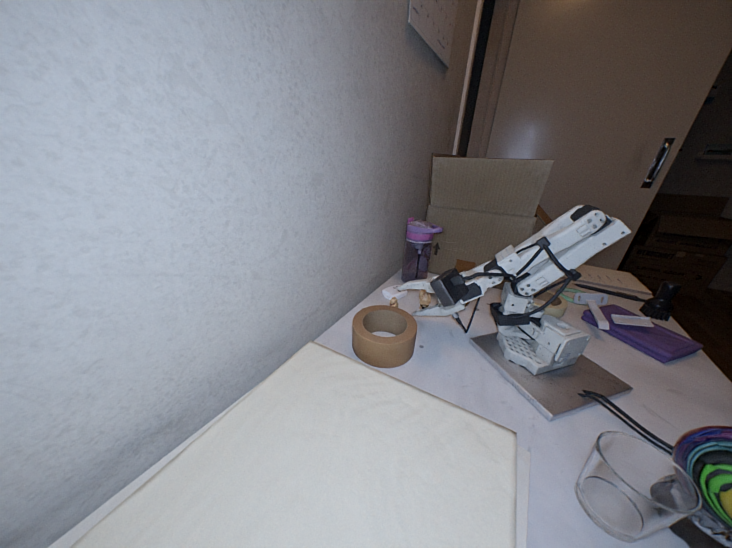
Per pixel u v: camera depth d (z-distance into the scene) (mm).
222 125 250
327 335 464
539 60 1377
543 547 216
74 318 194
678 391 369
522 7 1337
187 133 227
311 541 189
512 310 393
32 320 176
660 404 348
